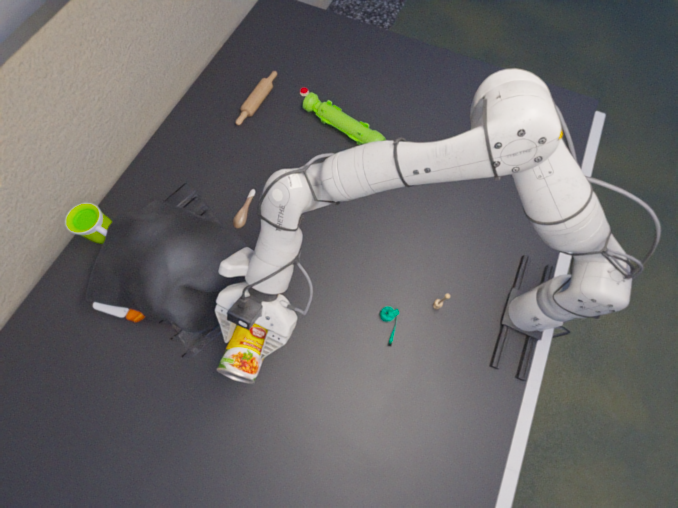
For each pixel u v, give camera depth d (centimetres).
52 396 89.0
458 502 82.2
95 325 95.2
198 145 115.5
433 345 94.5
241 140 116.4
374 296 98.9
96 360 92.1
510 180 112.4
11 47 88.3
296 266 101.6
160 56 134.8
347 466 84.5
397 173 47.8
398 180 48.7
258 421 87.6
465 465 84.9
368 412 88.6
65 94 108.2
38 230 117.3
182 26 138.8
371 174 49.1
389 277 100.8
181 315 84.0
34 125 103.6
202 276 84.7
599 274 65.0
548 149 41.0
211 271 86.0
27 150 104.5
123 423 87.1
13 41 88.2
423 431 87.3
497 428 87.7
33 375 90.7
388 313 95.0
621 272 61.5
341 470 84.2
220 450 85.3
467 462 85.1
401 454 85.5
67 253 102.2
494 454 85.7
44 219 117.7
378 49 131.1
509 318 94.5
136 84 129.9
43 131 106.6
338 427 87.4
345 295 98.9
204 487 82.7
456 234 105.7
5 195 103.8
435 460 85.2
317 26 134.9
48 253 124.0
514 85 41.4
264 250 58.8
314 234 105.2
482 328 96.2
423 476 84.0
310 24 135.2
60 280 99.4
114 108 125.5
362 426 87.5
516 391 90.7
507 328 94.6
